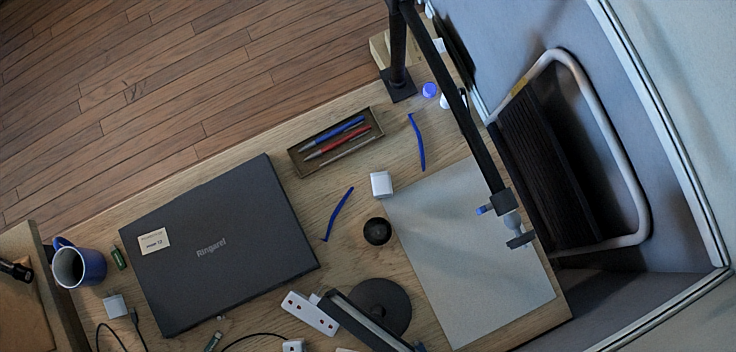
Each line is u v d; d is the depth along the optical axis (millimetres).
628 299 919
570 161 1233
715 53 578
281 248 999
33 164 1863
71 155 1861
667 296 804
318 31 1887
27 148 1873
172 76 1886
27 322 981
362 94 1064
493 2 1255
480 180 1029
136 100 1881
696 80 642
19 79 1918
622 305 903
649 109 770
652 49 716
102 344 1011
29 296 989
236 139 1843
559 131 1222
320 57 1873
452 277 1006
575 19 907
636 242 979
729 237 696
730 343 504
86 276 945
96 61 1910
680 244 858
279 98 1858
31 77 1916
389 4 693
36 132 1881
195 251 1004
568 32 957
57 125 1880
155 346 1008
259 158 1024
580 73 959
